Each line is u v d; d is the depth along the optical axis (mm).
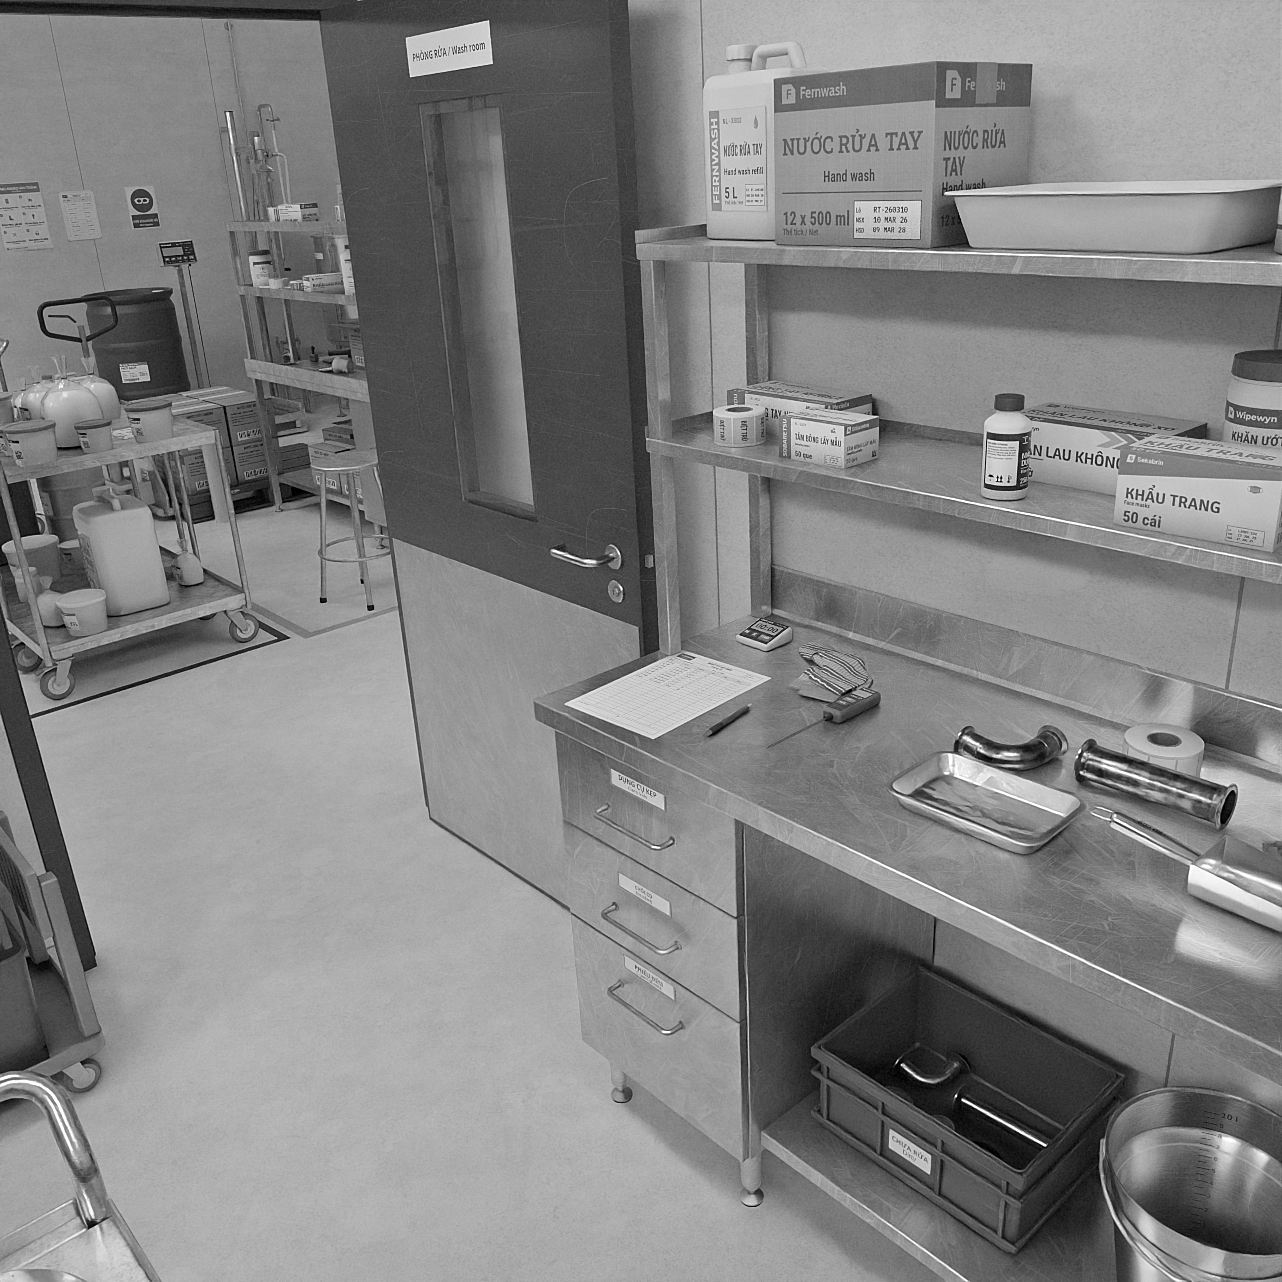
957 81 1504
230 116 8429
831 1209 2104
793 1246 2036
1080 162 1640
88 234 8164
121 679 4539
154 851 3354
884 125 1549
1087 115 1614
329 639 4820
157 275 8544
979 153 1572
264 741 3977
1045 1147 1740
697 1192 2154
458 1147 2282
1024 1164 1919
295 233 9148
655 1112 2342
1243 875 1423
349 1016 2655
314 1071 2496
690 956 1949
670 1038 2071
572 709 1984
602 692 2040
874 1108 1894
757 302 2095
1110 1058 2054
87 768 3855
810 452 1818
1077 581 1835
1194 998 1245
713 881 1841
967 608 2007
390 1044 2563
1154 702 1779
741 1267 2002
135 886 3190
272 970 2823
